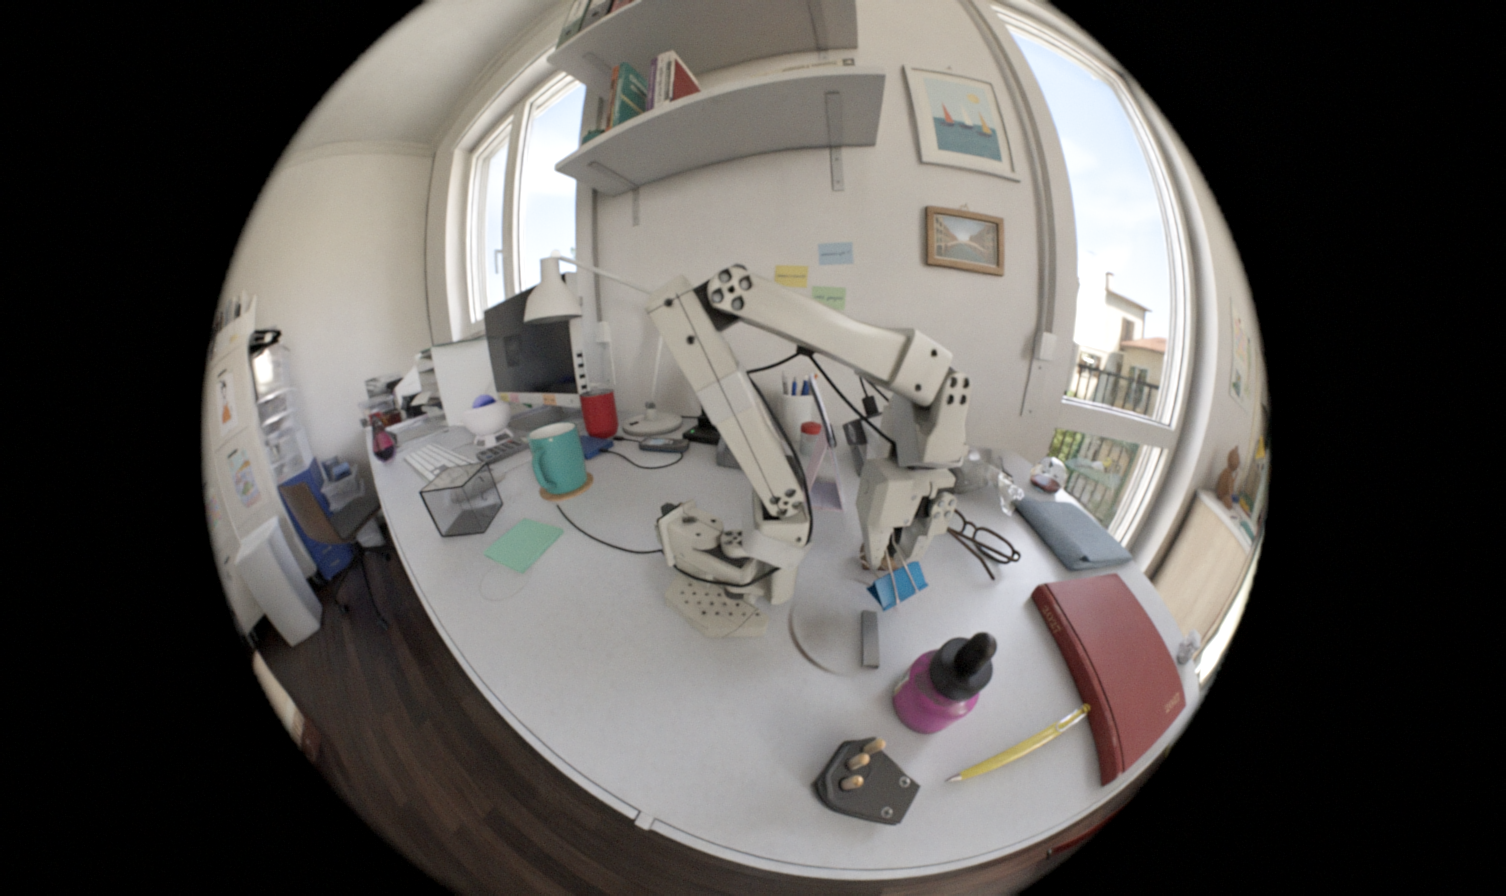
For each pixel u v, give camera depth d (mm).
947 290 444
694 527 209
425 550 223
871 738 88
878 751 81
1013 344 421
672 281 114
